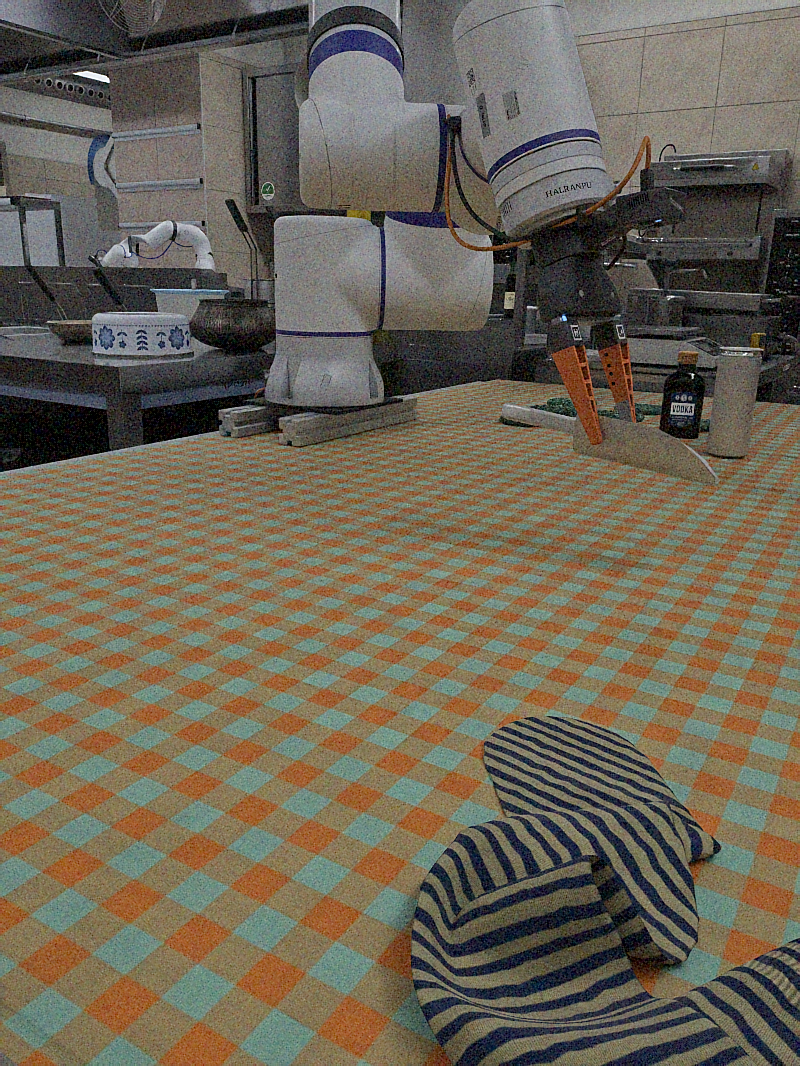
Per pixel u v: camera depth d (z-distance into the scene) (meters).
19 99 7.867
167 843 0.362
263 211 5.457
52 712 0.469
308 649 0.556
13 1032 0.270
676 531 0.846
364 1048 0.268
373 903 0.330
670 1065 0.237
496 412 1.608
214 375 1.929
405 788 0.406
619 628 0.602
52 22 3.843
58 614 0.604
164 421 2.541
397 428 1.407
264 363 2.067
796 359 2.702
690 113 4.374
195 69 5.028
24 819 0.376
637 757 0.433
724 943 0.314
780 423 1.553
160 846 0.360
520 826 0.346
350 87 0.796
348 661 0.540
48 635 0.568
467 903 0.325
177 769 0.417
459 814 0.387
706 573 0.723
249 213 5.571
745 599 0.664
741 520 0.892
